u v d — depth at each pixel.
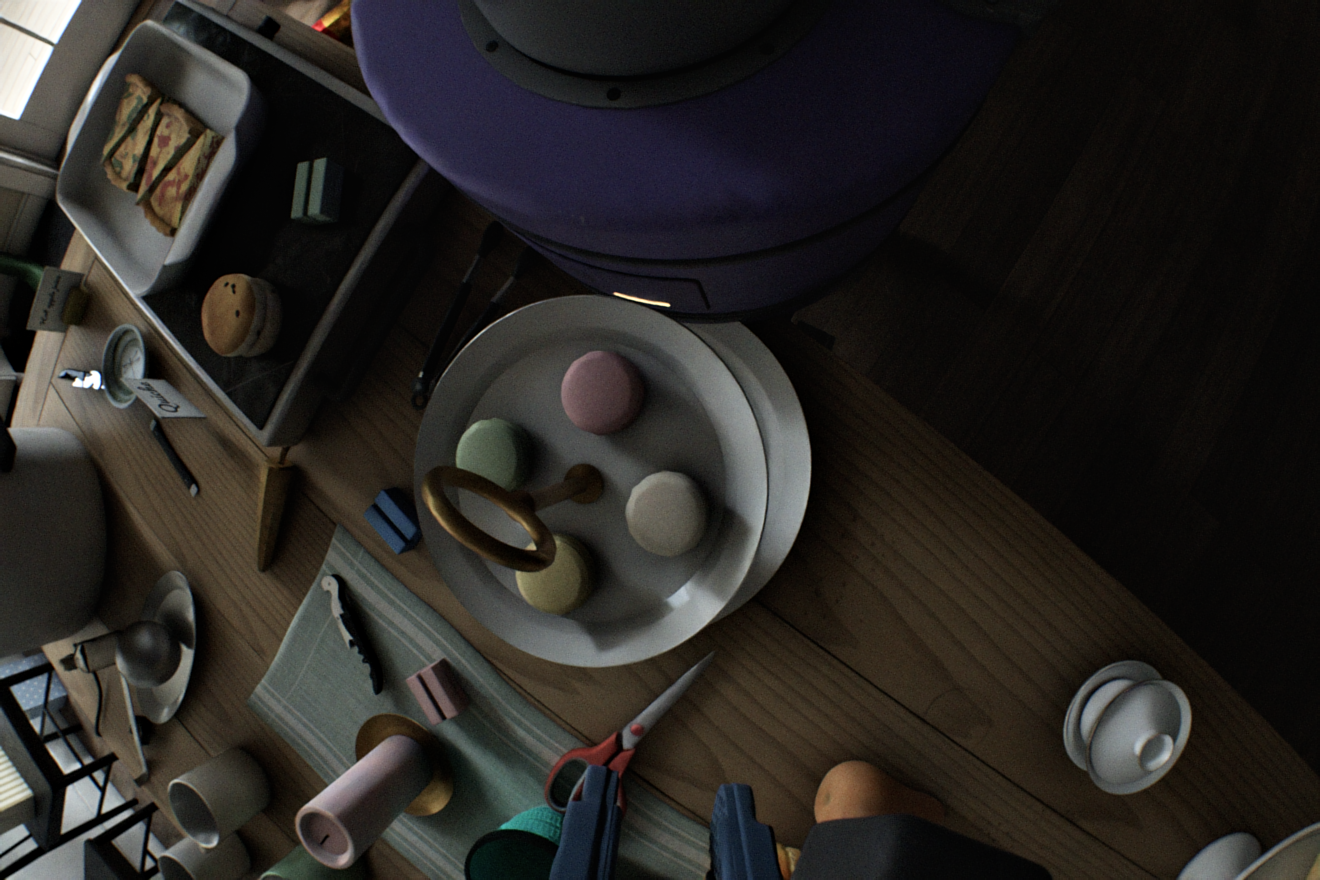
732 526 0.322
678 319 0.446
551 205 0.239
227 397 0.487
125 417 0.586
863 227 0.296
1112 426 1.106
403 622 0.529
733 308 0.406
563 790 0.511
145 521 0.585
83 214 0.479
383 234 0.460
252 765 0.553
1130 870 0.432
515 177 0.241
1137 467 1.098
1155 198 1.068
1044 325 1.124
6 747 1.114
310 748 0.554
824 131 0.221
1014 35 0.208
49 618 0.513
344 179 0.459
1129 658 0.434
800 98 0.222
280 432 0.489
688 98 0.228
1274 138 0.997
